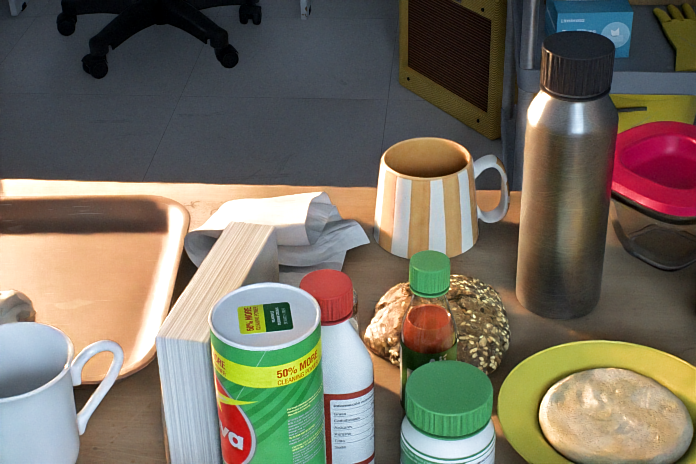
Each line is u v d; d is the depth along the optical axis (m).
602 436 0.867
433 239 1.088
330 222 1.149
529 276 1.007
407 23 3.028
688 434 0.867
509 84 2.575
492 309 0.979
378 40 3.366
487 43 2.777
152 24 3.302
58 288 1.067
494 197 1.189
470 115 2.887
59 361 0.817
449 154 1.130
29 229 1.151
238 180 2.727
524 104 1.994
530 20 1.918
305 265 1.082
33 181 1.236
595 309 1.030
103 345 0.819
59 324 1.022
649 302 1.036
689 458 0.852
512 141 2.533
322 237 1.112
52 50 3.356
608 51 0.909
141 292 1.059
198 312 0.819
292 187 1.214
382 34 3.400
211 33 3.183
